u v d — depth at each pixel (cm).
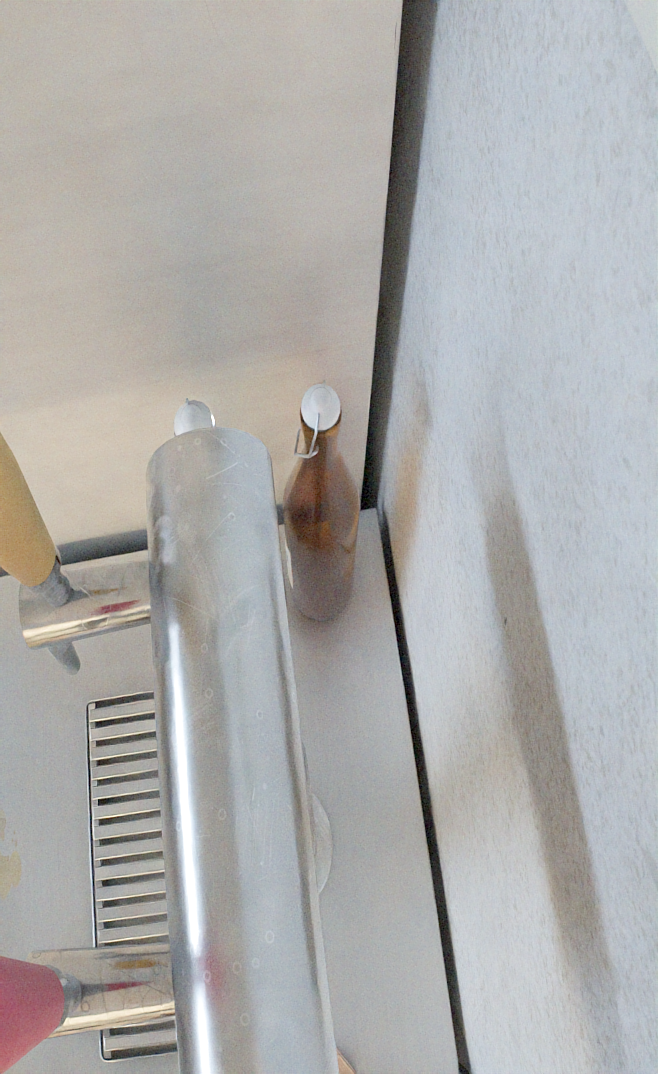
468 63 36.9
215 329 60.4
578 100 25.1
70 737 76.3
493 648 45.7
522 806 42.1
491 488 42.7
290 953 27.1
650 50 19.6
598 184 24.6
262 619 32.1
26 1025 20.1
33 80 39.5
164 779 30.4
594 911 31.6
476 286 41.0
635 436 24.3
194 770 29.2
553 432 32.0
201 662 30.6
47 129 42.3
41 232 48.6
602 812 30.1
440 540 58.2
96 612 34.0
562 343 29.8
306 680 78.1
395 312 66.6
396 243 62.3
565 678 33.5
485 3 33.0
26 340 56.9
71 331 57.2
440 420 53.8
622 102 22.0
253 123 45.0
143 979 28.1
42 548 29.0
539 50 27.8
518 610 39.8
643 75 20.5
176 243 52.1
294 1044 25.7
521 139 31.2
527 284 33.0
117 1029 65.7
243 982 26.1
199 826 28.4
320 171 49.1
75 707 77.4
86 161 44.8
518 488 37.8
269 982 26.2
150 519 34.8
